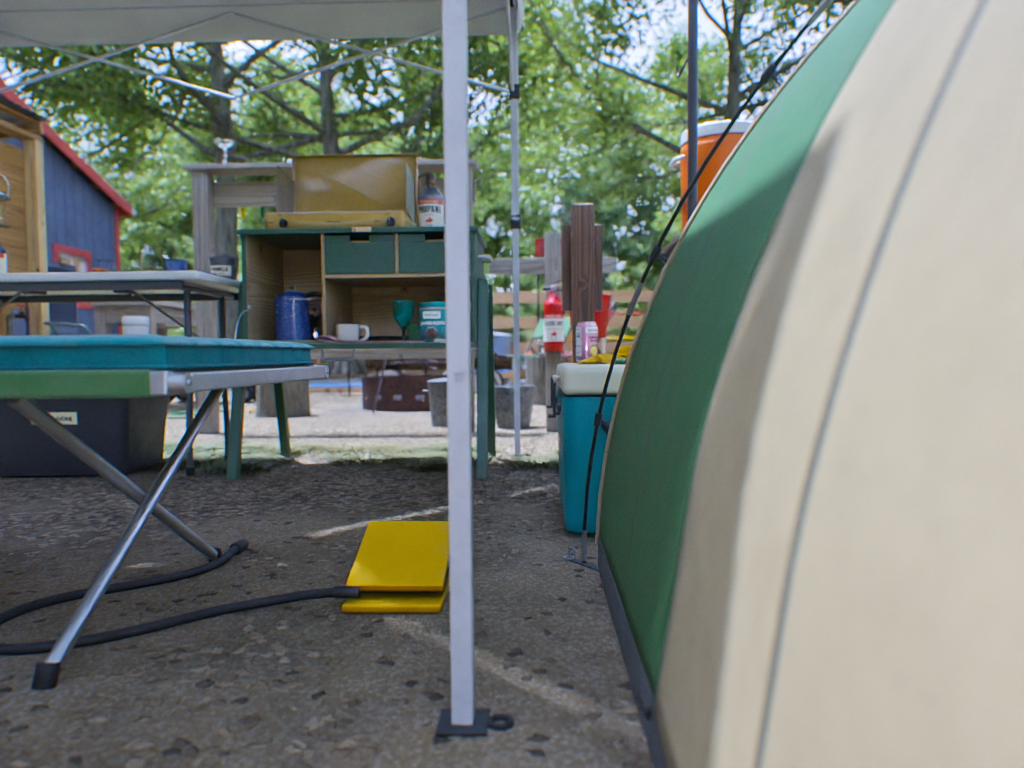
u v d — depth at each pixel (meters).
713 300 0.884
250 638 1.182
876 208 0.482
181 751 0.842
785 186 0.743
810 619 0.424
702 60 44.812
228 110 16.280
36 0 3.267
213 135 18.739
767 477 0.540
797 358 0.540
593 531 1.803
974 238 0.350
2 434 2.801
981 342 0.319
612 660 1.079
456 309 0.860
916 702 0.307
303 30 3.272
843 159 0.589
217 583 1.464
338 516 2.071
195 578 1.498
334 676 1.033
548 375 4.275
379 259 2.759
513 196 3.224
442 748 0.841
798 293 0.581
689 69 2.447
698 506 0.727
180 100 14.838
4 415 2.792
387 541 1.433
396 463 3.038
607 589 1.326
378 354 4.393
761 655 0.494
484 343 2.767
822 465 0.448
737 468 0.618
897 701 0.321
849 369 0.445
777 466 0.525
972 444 0.306
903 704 0.316
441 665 1.068
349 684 1.007
